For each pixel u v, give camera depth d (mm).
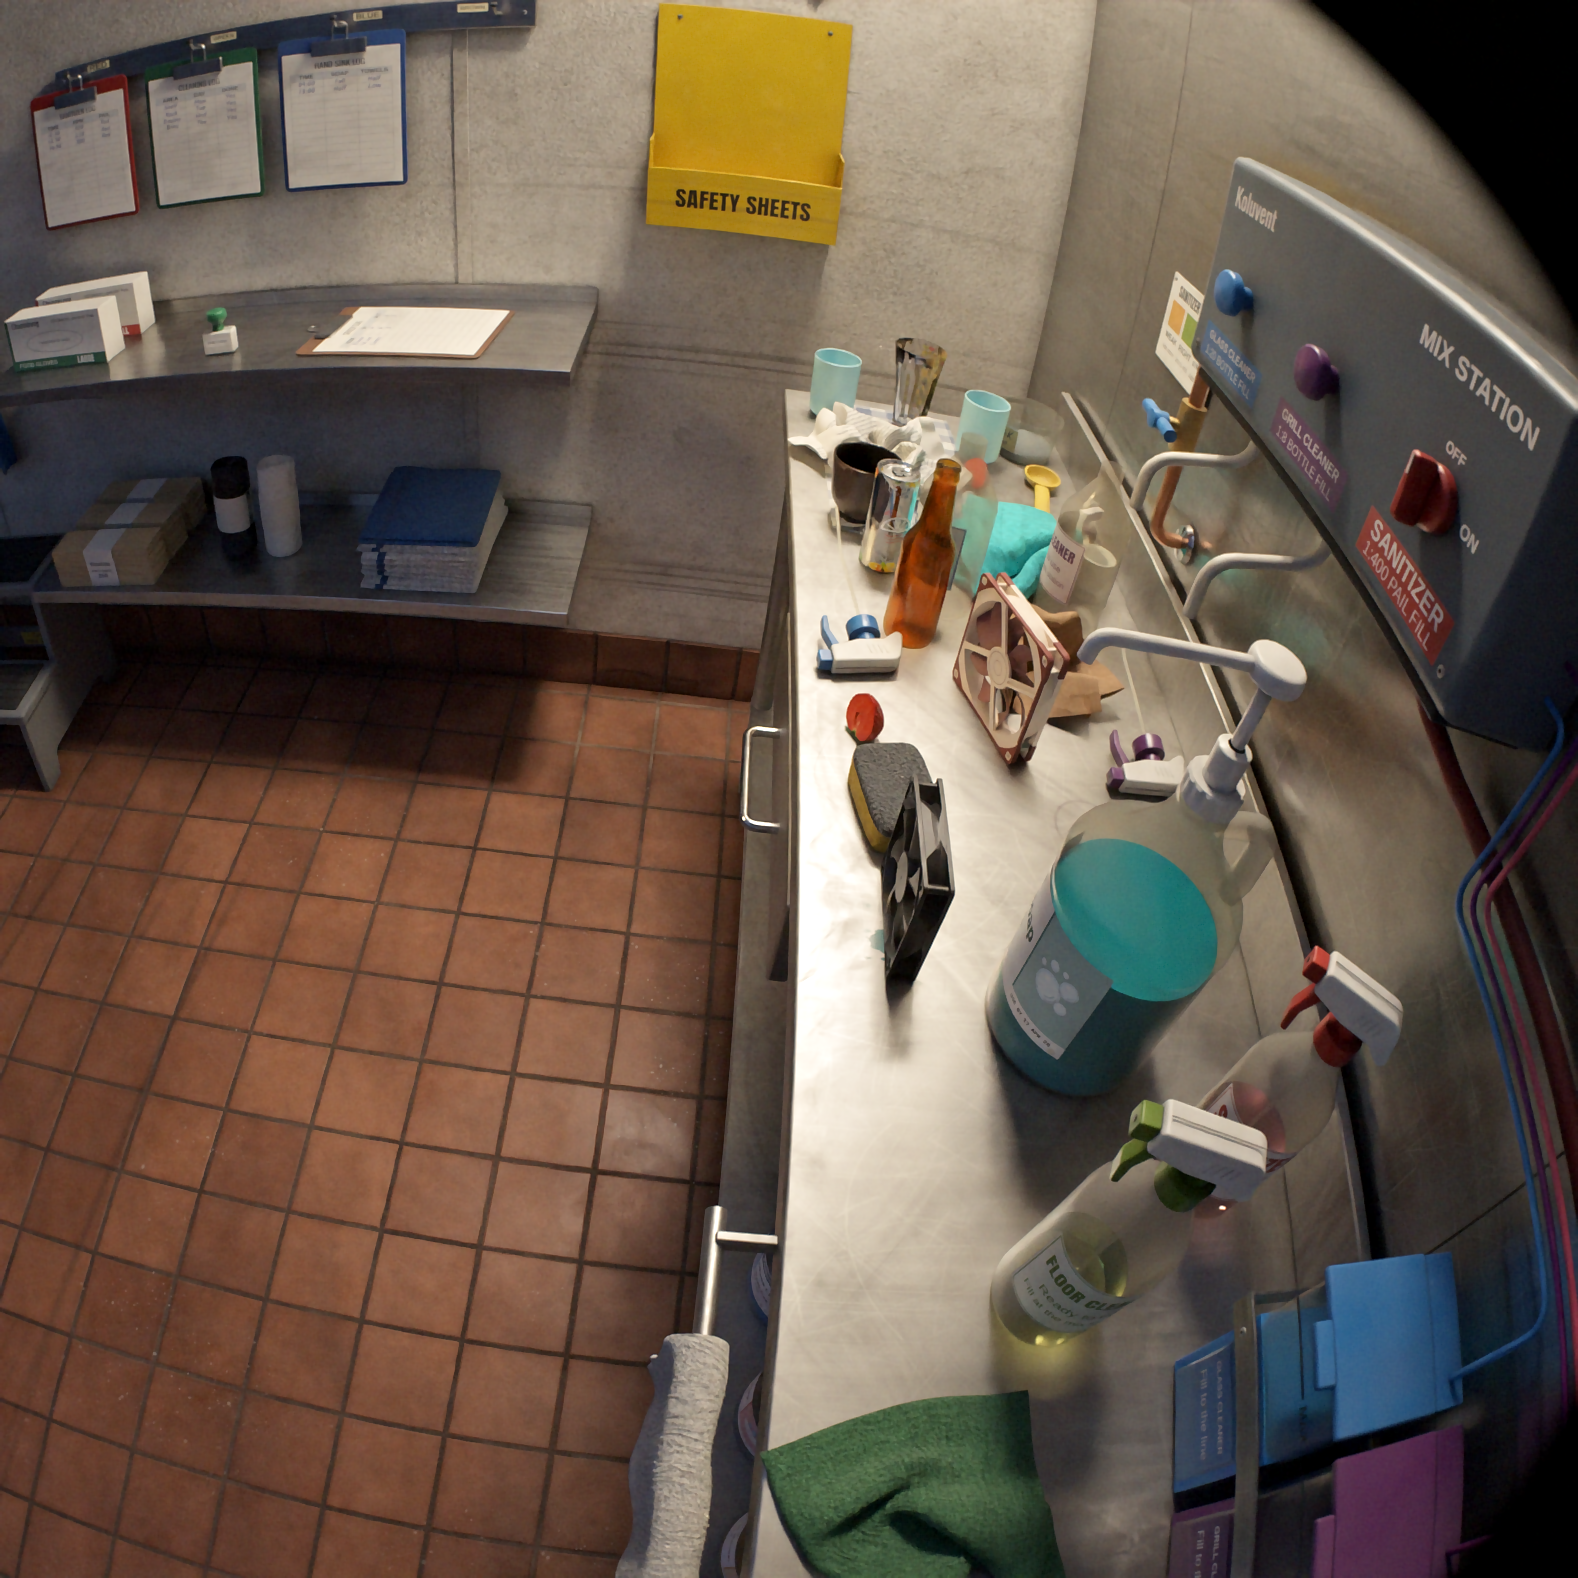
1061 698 1020
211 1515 1250
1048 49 1114
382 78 1310
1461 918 492
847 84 1259
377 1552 1239
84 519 1924
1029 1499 536
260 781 2183
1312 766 769
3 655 2396
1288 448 612
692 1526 563
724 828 2122
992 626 980
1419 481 417
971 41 1144
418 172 1488
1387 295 433
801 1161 727
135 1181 1602
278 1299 1492
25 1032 1770
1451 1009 531
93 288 1573
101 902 1970
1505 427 341
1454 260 439
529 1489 1318
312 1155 1656
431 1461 1340
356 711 2322
